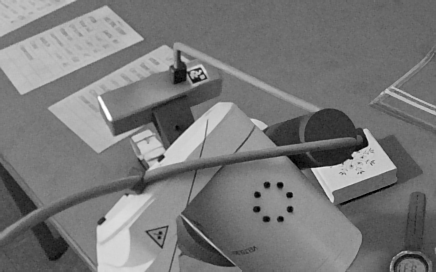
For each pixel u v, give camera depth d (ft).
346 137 1.318
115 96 1.590
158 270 1.103
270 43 3.527
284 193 1.258
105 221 1.174
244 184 1.221
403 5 3.742
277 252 1.265
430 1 3.763
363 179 2.663
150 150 2.695
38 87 3.338
